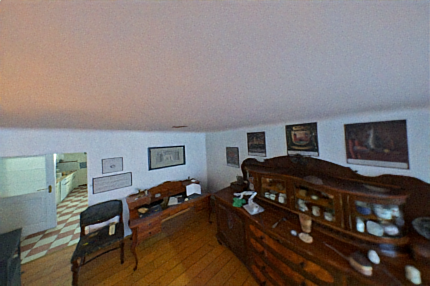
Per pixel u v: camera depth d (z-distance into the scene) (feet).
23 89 1.449
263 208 4.606
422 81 1.559
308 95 1.957
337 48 0.928
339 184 3.438
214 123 4.991
